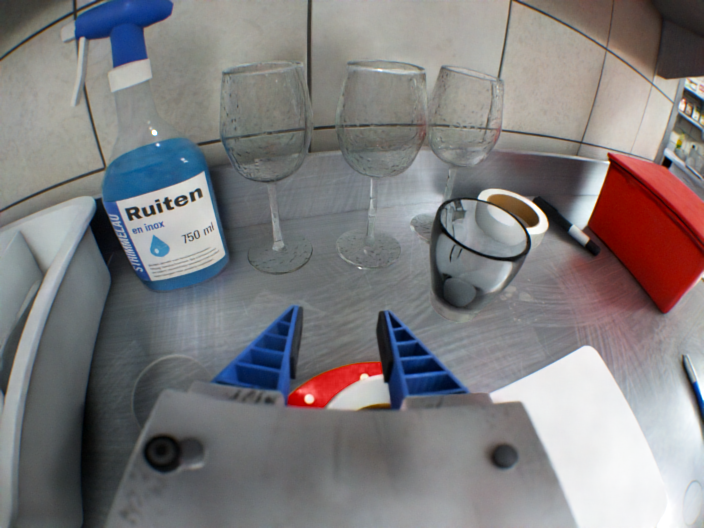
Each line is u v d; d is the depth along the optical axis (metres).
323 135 0.340
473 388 0.225
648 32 0.257
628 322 0.269
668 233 0.251
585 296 0.299
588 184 0.475
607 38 0.281
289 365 0.106
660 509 0.103
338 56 0.277
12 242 0.192
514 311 0.282
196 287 0.288
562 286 0.309
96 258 0.242
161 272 0.261
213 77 0.256
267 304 0.279
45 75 0.165
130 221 0.216
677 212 0.226
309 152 0.352
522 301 0.292
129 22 0.126
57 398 0.141
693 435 0.145
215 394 0.079
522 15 0.261
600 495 0.139
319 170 0.336
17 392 0.091
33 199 0.250
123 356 0.224
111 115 0.239
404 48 0.284
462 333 0.263
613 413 0.190
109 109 0.233
